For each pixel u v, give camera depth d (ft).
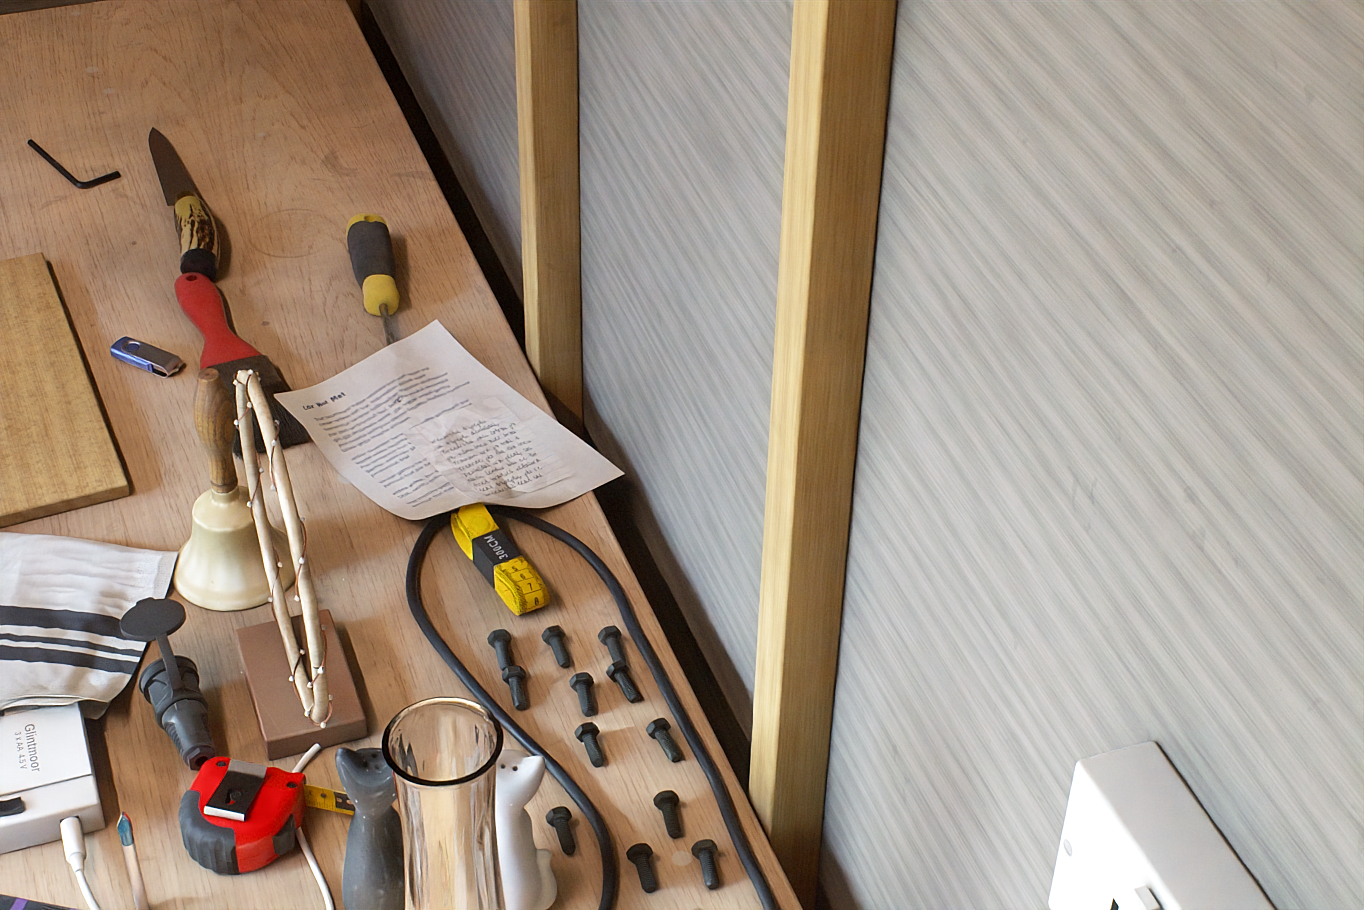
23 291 5.236
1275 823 2.429
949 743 3.341
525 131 4.707
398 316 5.250
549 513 4.689
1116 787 2.601
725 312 3.976
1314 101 2.074
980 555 3.074
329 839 3.965
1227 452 2.363
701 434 4.287
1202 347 2.368
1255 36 2.147
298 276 5.375
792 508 3.494
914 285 3.102
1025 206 2.711
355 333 5.192
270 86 6.107
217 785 3.928
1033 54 2.606
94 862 3.913
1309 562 2.250
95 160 5.782
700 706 4.250
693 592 4.586
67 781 3.959
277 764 4.106
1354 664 2.209
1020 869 3.171
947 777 3.379
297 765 4.088
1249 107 2.183
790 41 3.375
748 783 4.482
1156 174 2.386
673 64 3.969
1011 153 2.718
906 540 3.338
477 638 4.383
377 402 4.953
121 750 4.127
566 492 4.739
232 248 5.467
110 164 5.768
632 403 4.748
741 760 4.497
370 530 4.635
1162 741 2.653
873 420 3.368
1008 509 2.949
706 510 4.364
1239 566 2.389
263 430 3.754
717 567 4.372
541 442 4.874
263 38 6.324
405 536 4.622
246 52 6.257
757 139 3.614
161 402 4.969
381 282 5.225
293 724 4.108
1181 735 2.602
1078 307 2.630
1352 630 2.199
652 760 4.131
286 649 4.234
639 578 5.013
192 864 3.913
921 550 3.287
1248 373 2.289
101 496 4.675
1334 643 2.236
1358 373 2.097
